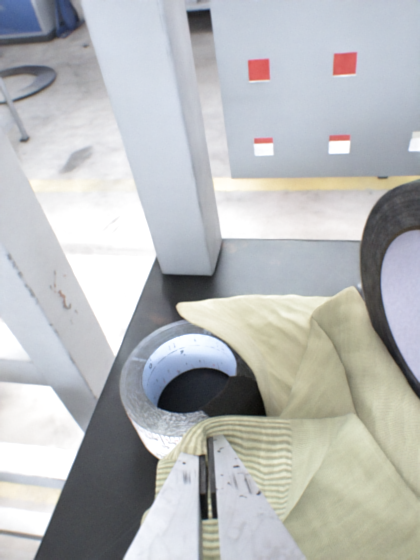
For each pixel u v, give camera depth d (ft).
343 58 5.261
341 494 0.589
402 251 0.632
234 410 0.598
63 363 1.208
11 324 1.114
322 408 0.649
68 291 1.157
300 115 0.721
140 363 0.689
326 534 0.559
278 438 0.522
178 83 0.665
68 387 1.302
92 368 1.297
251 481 0.423
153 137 0.729
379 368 0.670
